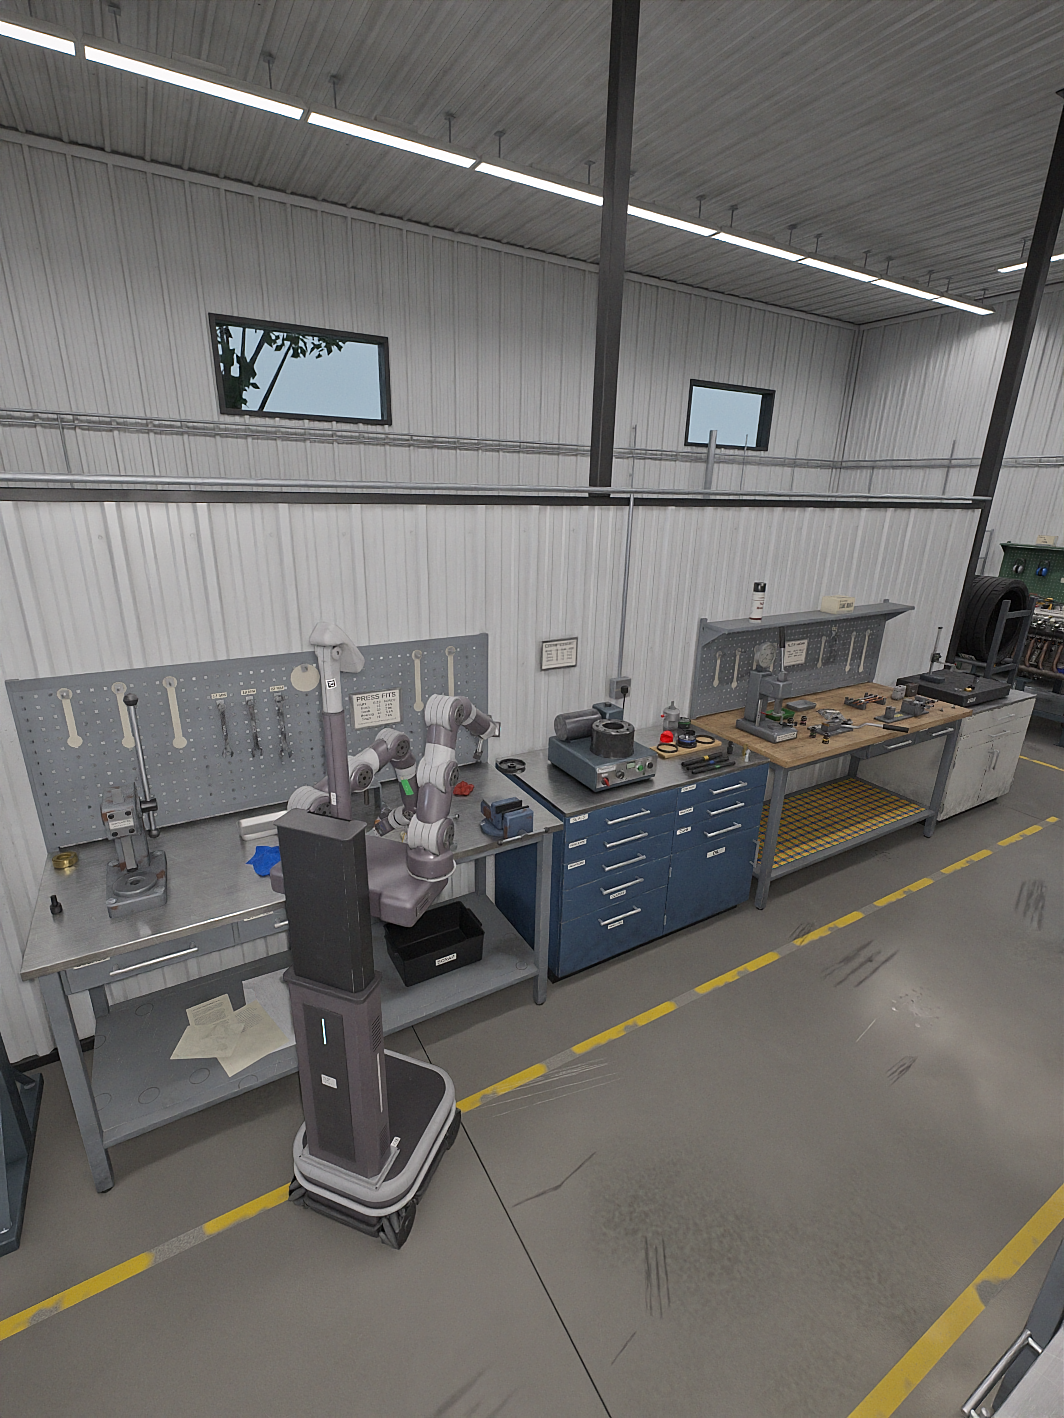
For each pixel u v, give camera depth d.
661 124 4.423
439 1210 1.997
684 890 3.111
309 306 5.918
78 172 4.905
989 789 4.549
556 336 7.186
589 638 3.193
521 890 3.038
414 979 2.608
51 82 4.080
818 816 4.069
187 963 2.621
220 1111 2.293
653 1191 2.065
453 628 2.808
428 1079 2.151
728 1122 2.297
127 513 2.100
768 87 3.992
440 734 1.655
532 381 7.203
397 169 5.144
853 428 9.778
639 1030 2.679
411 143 4.264
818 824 3.971
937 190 5.236
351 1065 1.695
